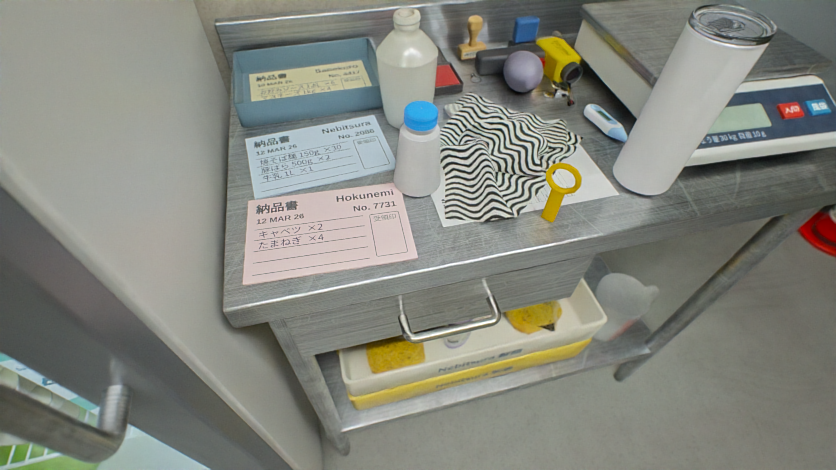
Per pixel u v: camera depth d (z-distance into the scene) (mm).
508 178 554
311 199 523
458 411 1177
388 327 550
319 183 542
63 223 233
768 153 569
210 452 439
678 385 1235
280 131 613
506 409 1183
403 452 1109
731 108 568
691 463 1105
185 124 471
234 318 439
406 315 534
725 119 561
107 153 291
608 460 1105
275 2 676
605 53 671
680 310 941
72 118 258
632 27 648
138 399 312
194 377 367
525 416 1172
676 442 1136
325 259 465
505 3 742
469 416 1169
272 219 501
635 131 508
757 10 1017
